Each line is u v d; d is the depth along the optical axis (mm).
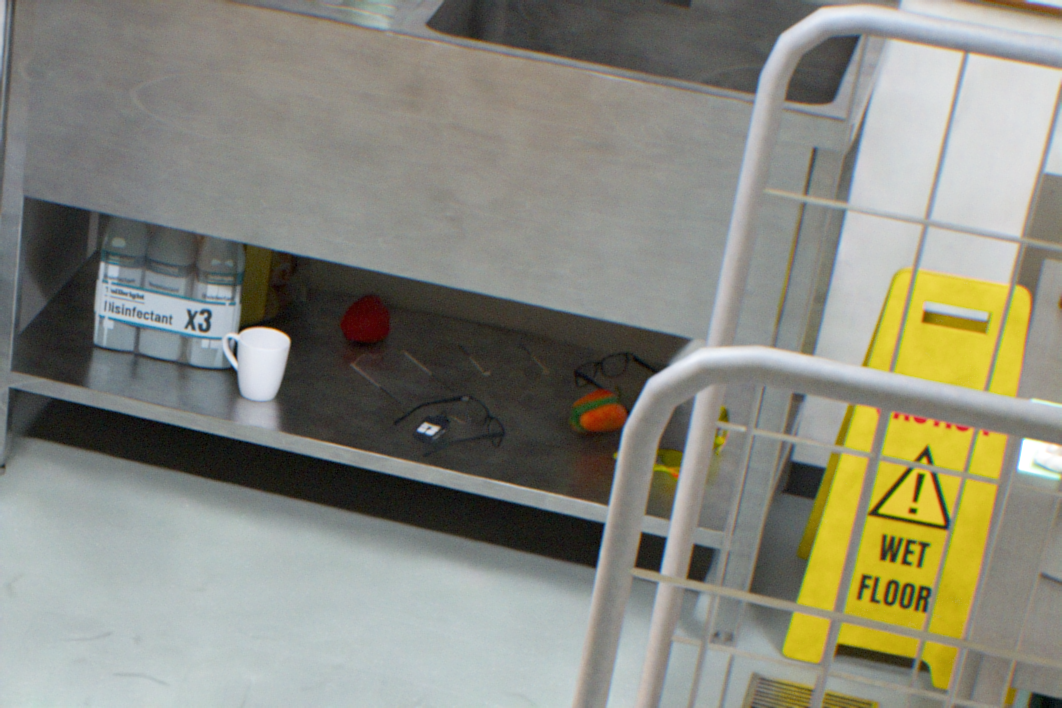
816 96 5063
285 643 4916
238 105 4834
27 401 5559
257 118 4834
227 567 5108
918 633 1937
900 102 5134
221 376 5253
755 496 4883
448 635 4982
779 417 4810
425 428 5116
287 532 5228
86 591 5001
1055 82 5040
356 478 5417
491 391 5295
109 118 4913
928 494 4901
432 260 4852
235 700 4757
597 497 4996
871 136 5175
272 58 4780
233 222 4929
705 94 4589
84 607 4957
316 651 4903
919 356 4855
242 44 4785
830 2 4999
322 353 5365
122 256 5212
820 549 4958
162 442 5469
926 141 5150
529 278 4815
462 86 4706
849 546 2676
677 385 1901
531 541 5276
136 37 4835
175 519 5233
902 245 5245
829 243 5219
